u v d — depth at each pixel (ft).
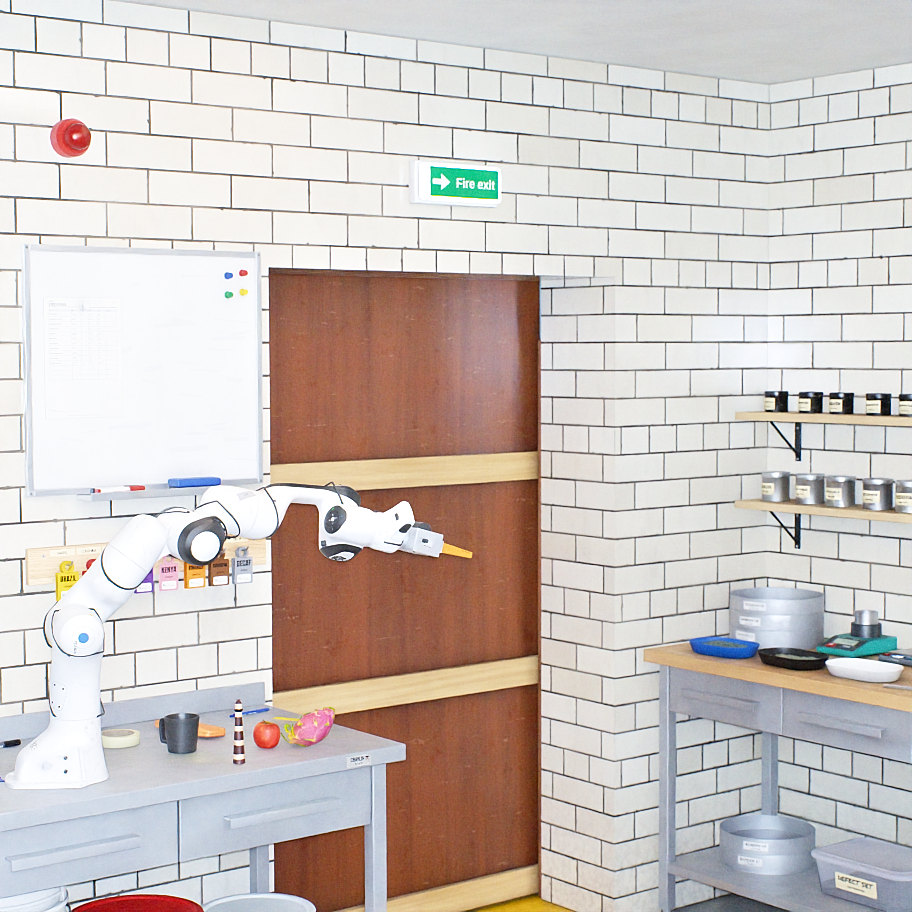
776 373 19.773
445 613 18.948
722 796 19.727
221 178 15.506
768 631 18.606
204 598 15.584
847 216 18.919
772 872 18.359
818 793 19.537
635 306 18.595
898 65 18.331
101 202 14.817
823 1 14.933
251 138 15.673
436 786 18.975
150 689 15.297
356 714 18.295
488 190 17.049
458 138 17.076
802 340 19.465
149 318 15.089
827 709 17.013
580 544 18.975
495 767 19.466
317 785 13.941
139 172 15.020
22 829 12.433
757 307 19.730
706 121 19.116
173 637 15.413
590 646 18.915
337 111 16.214
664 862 18.803
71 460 14.706
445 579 18.928
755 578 19.901
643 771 18.962
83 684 12.952
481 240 17.302
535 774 19.826
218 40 15.428
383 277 18.264
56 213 14.576
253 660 15.920
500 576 19.391
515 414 19.422
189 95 15.278
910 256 18.307
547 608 19.432
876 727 16.476
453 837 19.148
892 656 17.826
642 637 18.866
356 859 18.375
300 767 13.666
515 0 14.841
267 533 13.619
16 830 12.406
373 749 14.091
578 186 18.039
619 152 18.362
